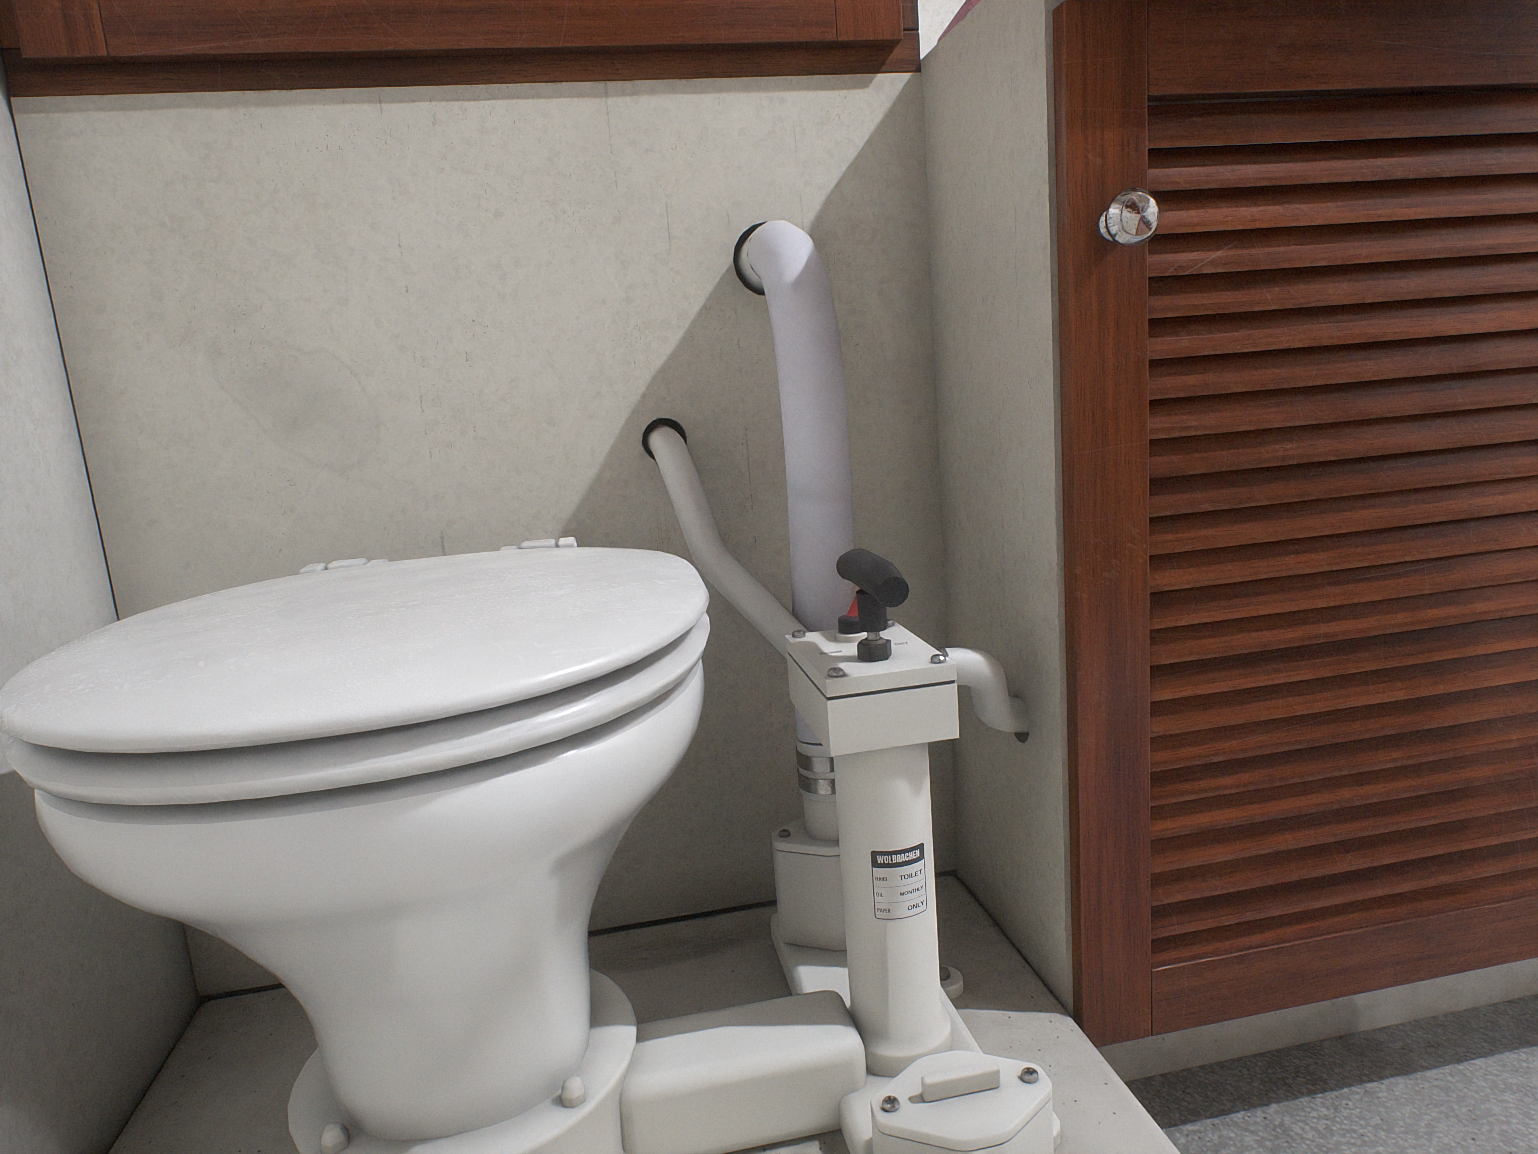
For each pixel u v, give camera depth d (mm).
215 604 576
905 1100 541
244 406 769
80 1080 658
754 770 900
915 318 854
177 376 757
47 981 634
